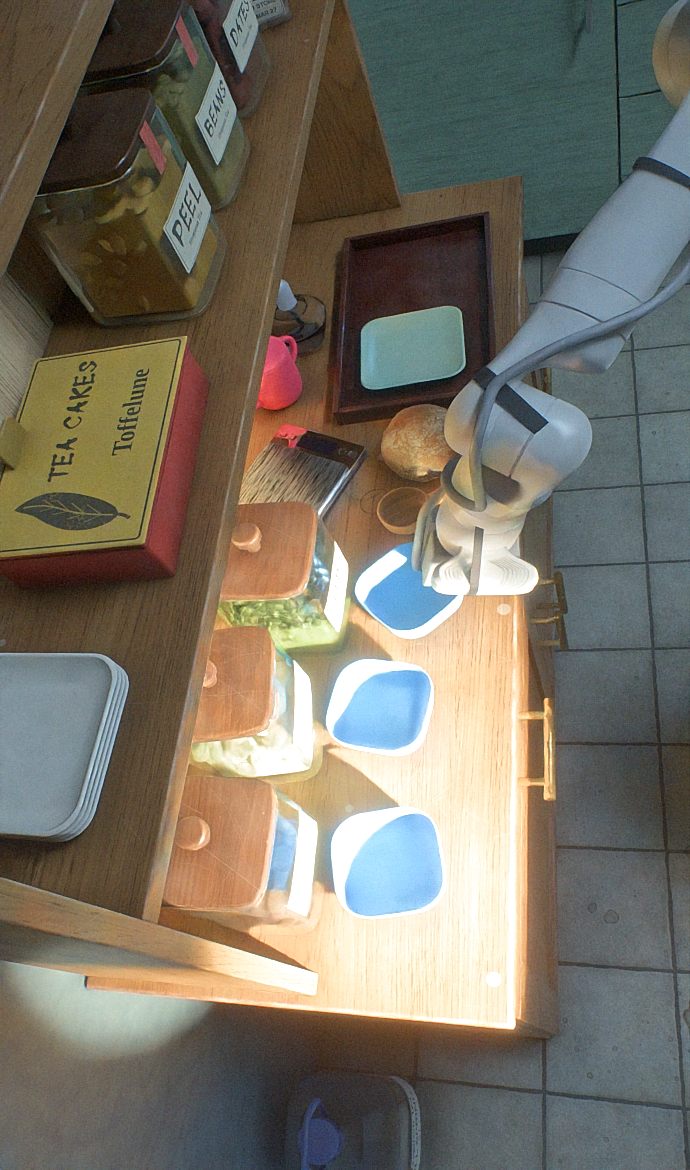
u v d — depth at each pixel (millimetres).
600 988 1473
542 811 1392
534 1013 1079
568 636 1790
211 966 623
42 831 559
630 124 1928
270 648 833
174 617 654
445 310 1178
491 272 1181
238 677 825
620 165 2039
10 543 657
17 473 691
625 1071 1408
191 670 628
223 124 850
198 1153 1101
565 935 1526
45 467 686
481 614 970
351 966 828
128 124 701
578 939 1518
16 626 690
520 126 1955
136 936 532
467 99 1911
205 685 807
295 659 1004
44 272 856
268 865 738
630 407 2021
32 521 662
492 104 1916
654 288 644
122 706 607
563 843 1600
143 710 622
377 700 947
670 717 1659
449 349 1155
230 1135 1189
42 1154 817
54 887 574
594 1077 1415
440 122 1964
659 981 1456
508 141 1990
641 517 1877
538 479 667
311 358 1230
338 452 1114
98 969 750
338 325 1248
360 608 1014
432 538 853
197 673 633
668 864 1538
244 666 829
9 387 798
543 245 2307
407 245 1281
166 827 580
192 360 732
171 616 655
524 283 1436
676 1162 1336
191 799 777
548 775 974
